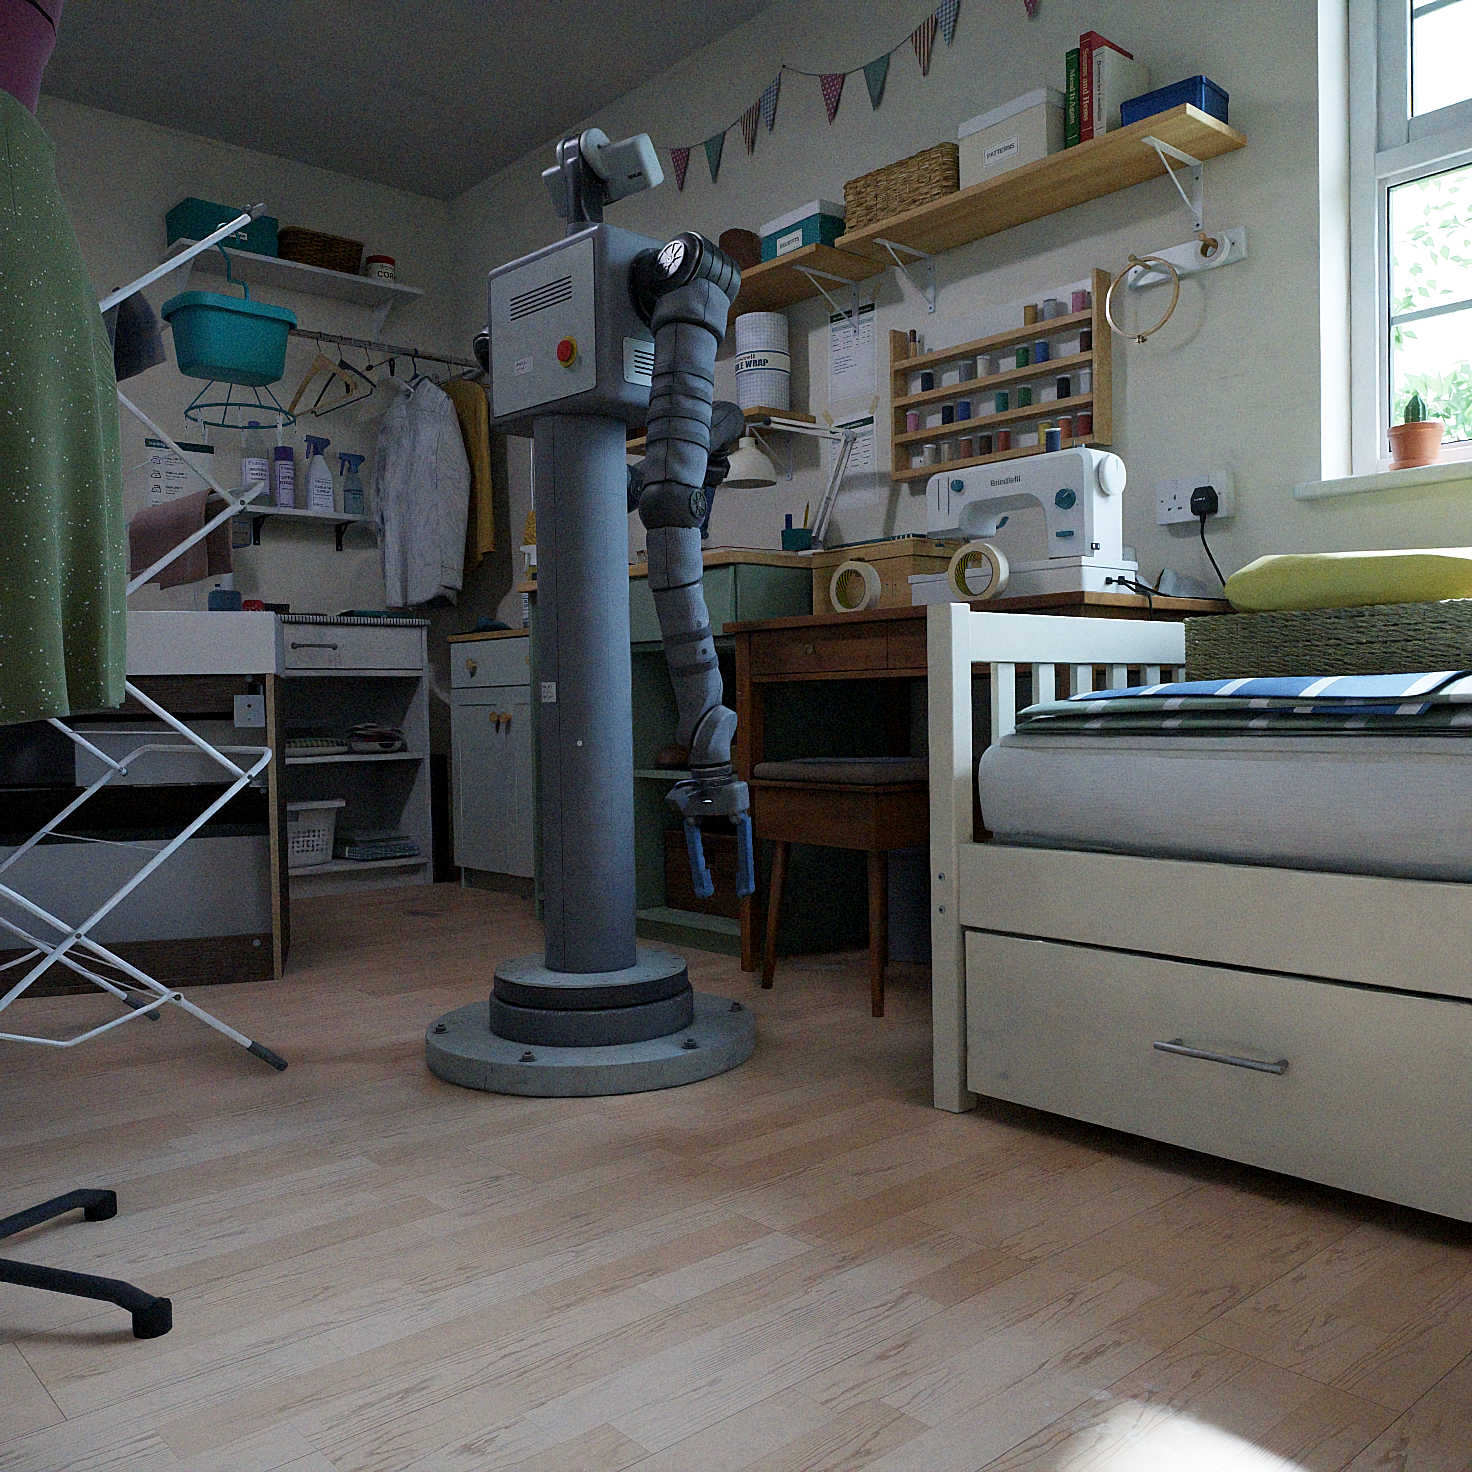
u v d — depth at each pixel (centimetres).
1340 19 240.7
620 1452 99.1
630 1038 201.3
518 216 434.3
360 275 446.6
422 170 440.5
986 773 177.0
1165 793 156.1
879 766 236.1
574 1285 127.9
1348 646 184.8
